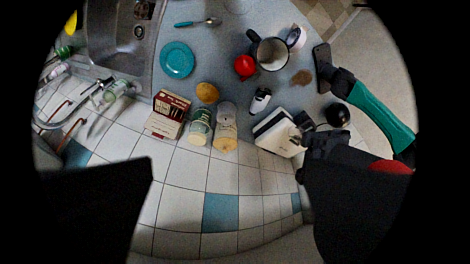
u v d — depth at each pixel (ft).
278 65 0.636
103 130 0.742
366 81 0.812
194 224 0.799
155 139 1.116
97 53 0.543
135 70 0.939
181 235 0.666
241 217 1.068
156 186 0.845
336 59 1.553
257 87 1.062
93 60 0.531
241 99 1.210
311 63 0.717
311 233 0.811
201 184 1.114
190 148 1.312
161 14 0.429
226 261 0.558
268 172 1.795
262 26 0.556
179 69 0.902
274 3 0.365
